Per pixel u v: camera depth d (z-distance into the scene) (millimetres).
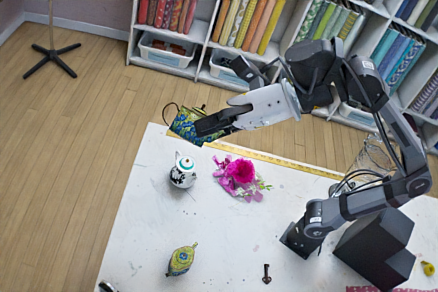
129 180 911
